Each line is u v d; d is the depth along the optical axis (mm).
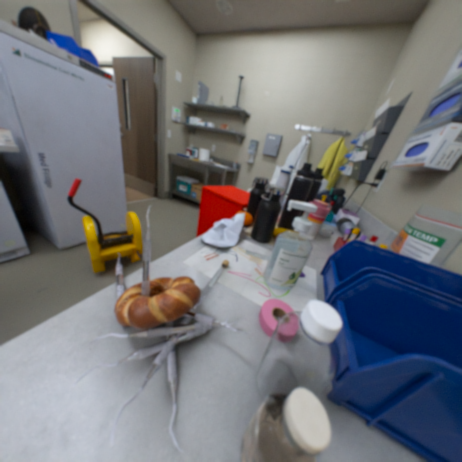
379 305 250
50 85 1043
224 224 485
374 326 262
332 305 283
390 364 146
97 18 2743
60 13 1396
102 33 2815
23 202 1469
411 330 241
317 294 353
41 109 1045
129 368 179
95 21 2804
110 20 1701
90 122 1278
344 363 197
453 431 143
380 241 680
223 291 306
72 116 1179
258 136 2610
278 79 2269
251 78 2410
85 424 140
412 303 230
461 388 130
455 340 221
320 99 2134
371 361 239
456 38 756
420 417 152
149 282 220
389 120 1094
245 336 238
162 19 2082
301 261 305
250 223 606
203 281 318
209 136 2983
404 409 157
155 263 336
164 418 153
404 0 1482
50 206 1244
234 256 418
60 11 1392
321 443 93
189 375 185
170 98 2555
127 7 1754
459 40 725
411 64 1238
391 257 343
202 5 2022
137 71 2443
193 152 3067
